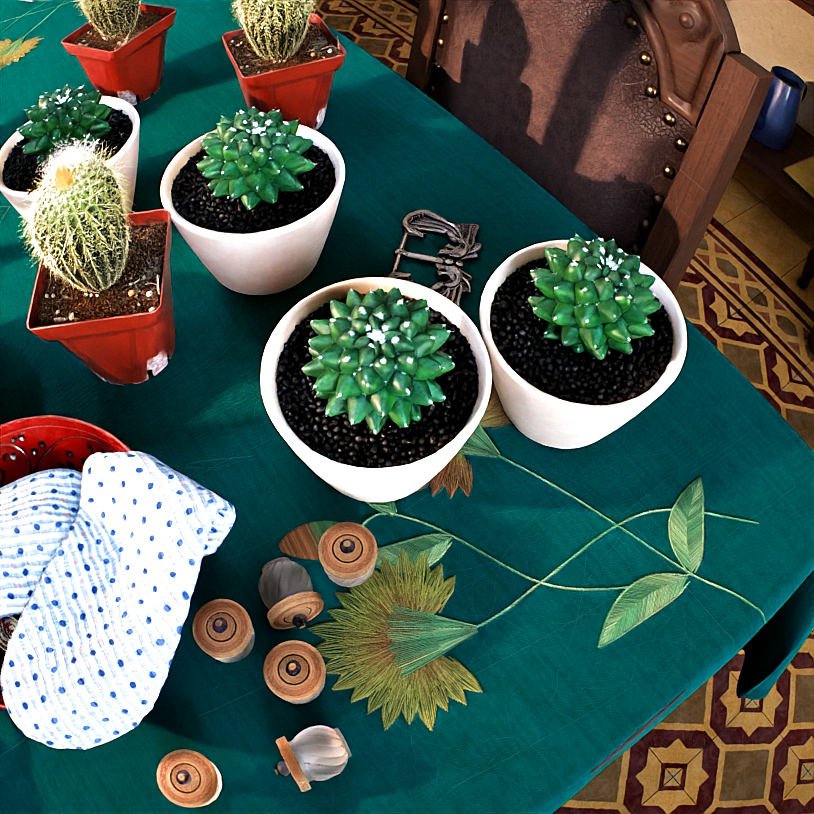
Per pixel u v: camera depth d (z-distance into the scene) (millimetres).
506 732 380
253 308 528
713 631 408
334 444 390
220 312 525
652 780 1018
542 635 410
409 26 2089
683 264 640
